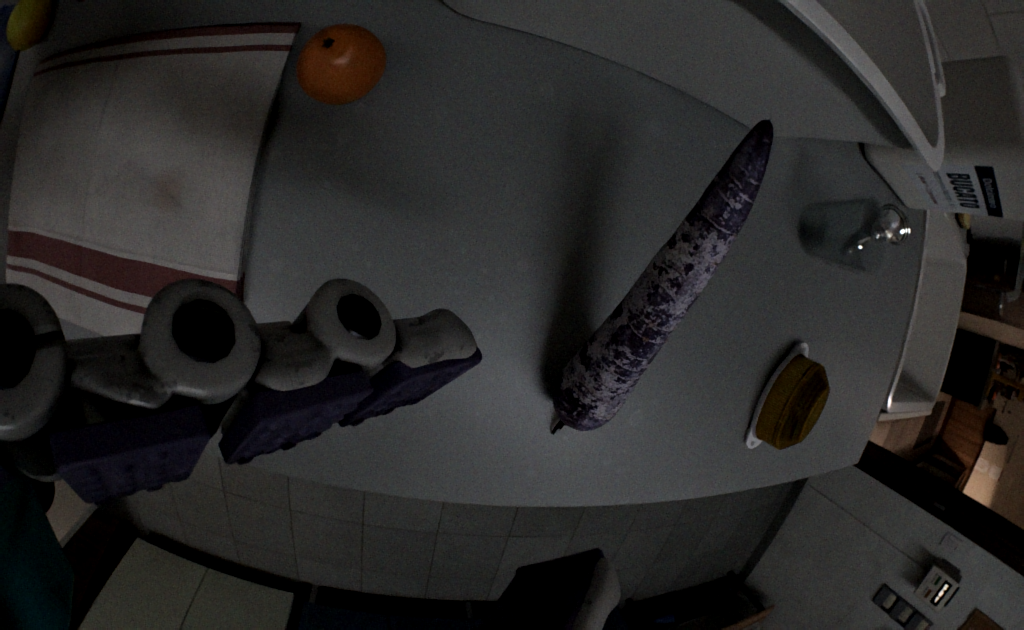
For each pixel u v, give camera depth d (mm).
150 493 1017
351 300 53
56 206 144
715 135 253
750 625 1456
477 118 218
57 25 94
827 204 295
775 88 166
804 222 291
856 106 132
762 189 272
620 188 245
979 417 2426
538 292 248
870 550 1102
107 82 138
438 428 253
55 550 155
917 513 915
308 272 215
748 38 129
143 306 183
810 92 148
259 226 202
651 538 1578
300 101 192
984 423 2292
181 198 180
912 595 696
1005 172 114
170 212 179
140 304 182
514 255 240
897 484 1104
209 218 186
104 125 147
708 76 192
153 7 138
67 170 142
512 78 216
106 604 518
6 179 112
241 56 168
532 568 71
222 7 158
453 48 204
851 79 112
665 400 289
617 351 197
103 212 162
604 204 245
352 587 1297
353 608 1326
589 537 1478
